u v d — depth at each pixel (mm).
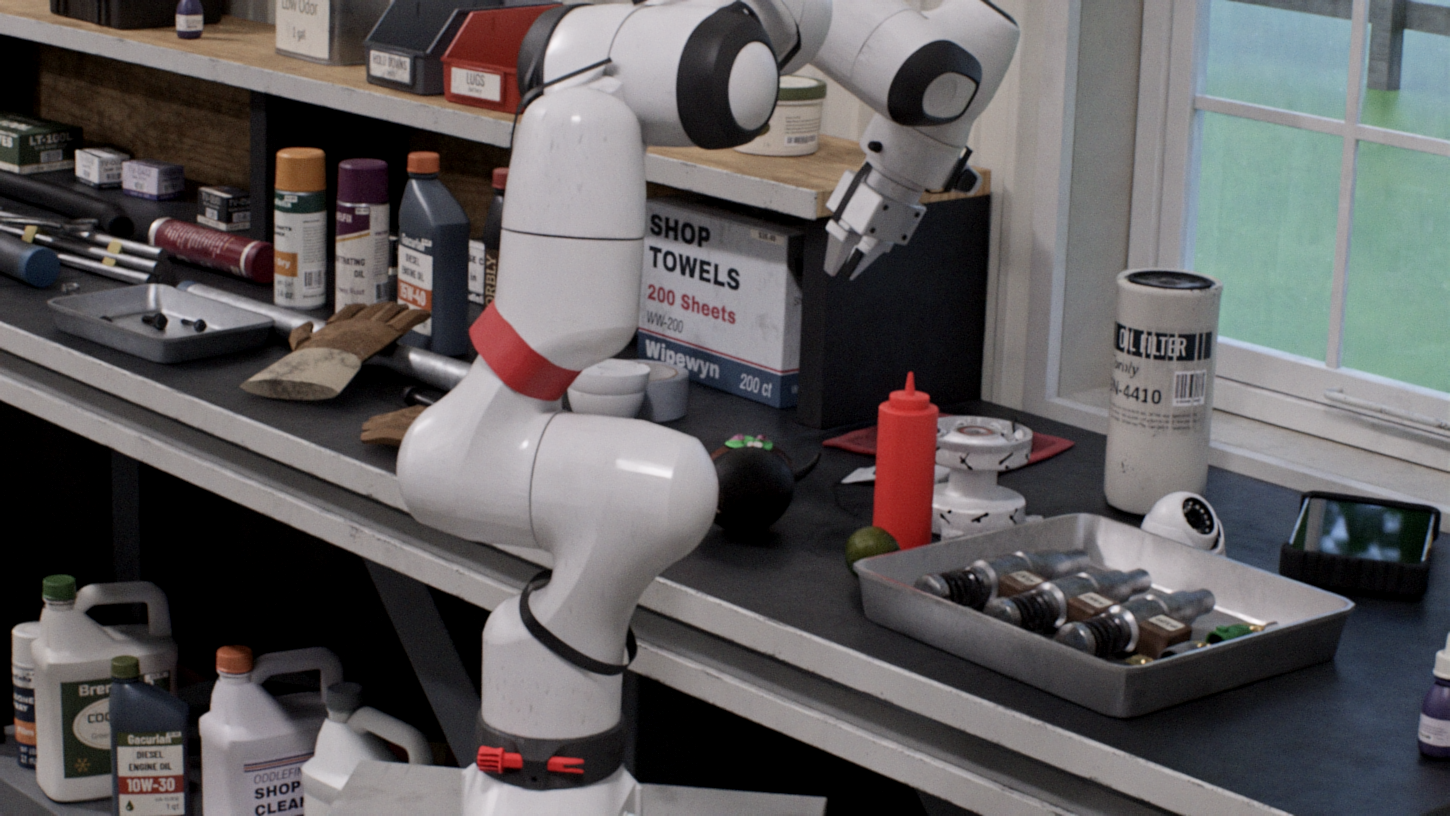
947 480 3037
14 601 5305
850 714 2593
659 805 2543
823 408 3270
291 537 4563
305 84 3884
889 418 2734
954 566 2716
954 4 2660
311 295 3763
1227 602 2682
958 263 3368
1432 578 2815
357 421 3240
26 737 3956
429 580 3027
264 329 3539
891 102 2611
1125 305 2943
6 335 3625
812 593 2710
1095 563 2807
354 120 4114
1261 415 3295
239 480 3276
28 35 4432
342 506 3142
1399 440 3156
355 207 3660
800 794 3759
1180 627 2539
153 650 3868
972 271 3387
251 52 4112
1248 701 2462
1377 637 2636
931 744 2522
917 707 2502
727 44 2247
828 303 3240
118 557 4798
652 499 2227
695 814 2526
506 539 2286
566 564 2259
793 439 3233
